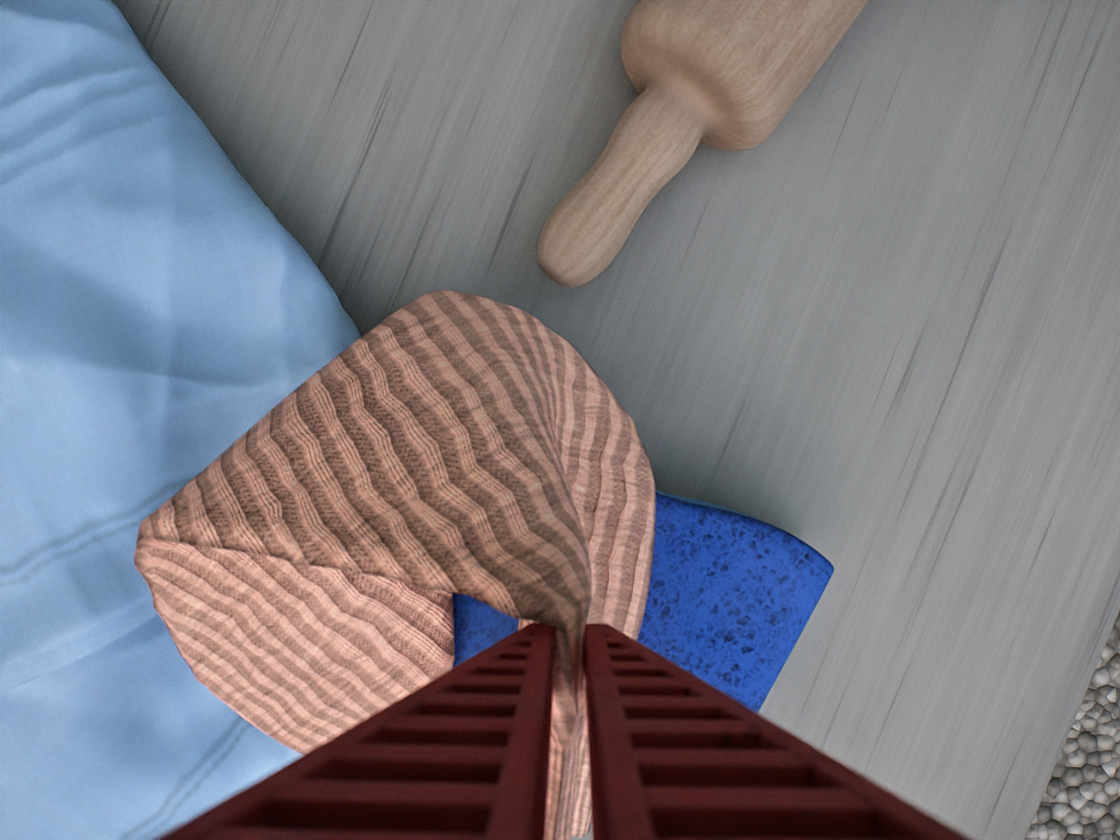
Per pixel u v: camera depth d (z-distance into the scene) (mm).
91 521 169
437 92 195
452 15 195
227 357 181
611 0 194
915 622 194
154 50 197
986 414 193
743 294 194
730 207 194
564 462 161
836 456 194
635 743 71
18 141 176
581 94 195
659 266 195
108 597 172
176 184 175
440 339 147
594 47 195
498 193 195
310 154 196
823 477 194
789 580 168
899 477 194
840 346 194
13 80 178
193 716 192
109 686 180
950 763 194
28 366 163
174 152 177
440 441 133
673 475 195
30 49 178
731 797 55
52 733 176
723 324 194
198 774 192
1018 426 193
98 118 177
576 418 163
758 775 62
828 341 194
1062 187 193
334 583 154
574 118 195
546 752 84
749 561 168
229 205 177
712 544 168
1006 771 194
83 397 166
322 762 62
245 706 173
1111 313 193
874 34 193
